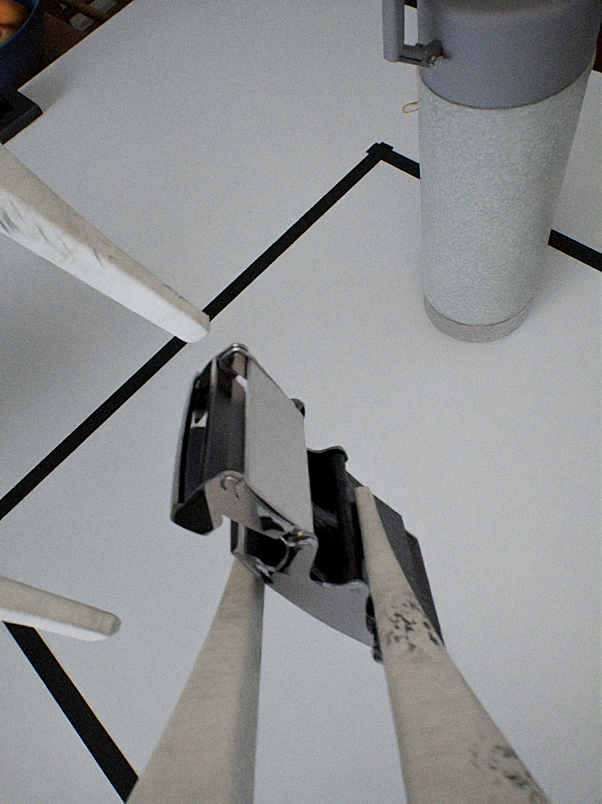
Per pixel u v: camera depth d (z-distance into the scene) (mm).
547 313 418
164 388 458
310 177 525
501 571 350
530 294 388
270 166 541
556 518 357
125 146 598
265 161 546
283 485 109
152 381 463
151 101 622
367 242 479
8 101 639
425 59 241
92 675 373
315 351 444
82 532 418
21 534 427
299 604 120
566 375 395
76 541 416
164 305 127
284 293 474
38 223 113
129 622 383
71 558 411
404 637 95
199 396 132
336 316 454
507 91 246
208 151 568
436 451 391
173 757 83
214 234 518
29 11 892
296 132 554
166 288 127
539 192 299
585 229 442
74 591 400
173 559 395
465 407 400
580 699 314
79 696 369
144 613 383
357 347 438
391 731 326
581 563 343
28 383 488
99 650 379
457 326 407
